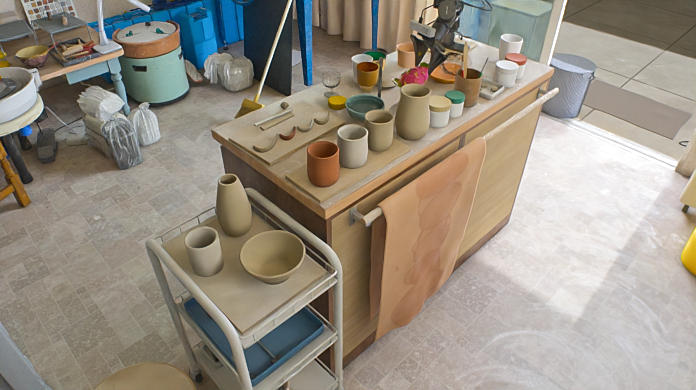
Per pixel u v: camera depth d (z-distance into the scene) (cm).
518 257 225.7
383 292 151.6
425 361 183.5
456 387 175.0
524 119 194.0
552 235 237.2
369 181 132.8
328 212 124.7
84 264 221.5
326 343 139.7
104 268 219.7
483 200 203.2
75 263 222.0
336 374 156.2
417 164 147.4
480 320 198.1
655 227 241.4
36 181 271.0
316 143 127.9
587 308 202.2
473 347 188.1
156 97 331.1
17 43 311.2
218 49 417.5
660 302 204.1
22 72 268.8
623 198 259.7
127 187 266.7
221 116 327.2
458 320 198.2
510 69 171.9
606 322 196.5
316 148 128.8
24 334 190.9
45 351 185.0
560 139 305.8
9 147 253.8
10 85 256.6
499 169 199.8
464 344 189.2
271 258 127.3
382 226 142.6
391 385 175.8
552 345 188.3
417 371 180.2
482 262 223.4
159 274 136.3
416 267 160.6
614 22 480.1
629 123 322.4
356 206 132.2
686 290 209.0
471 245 219.3
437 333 193.3
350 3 400.2
